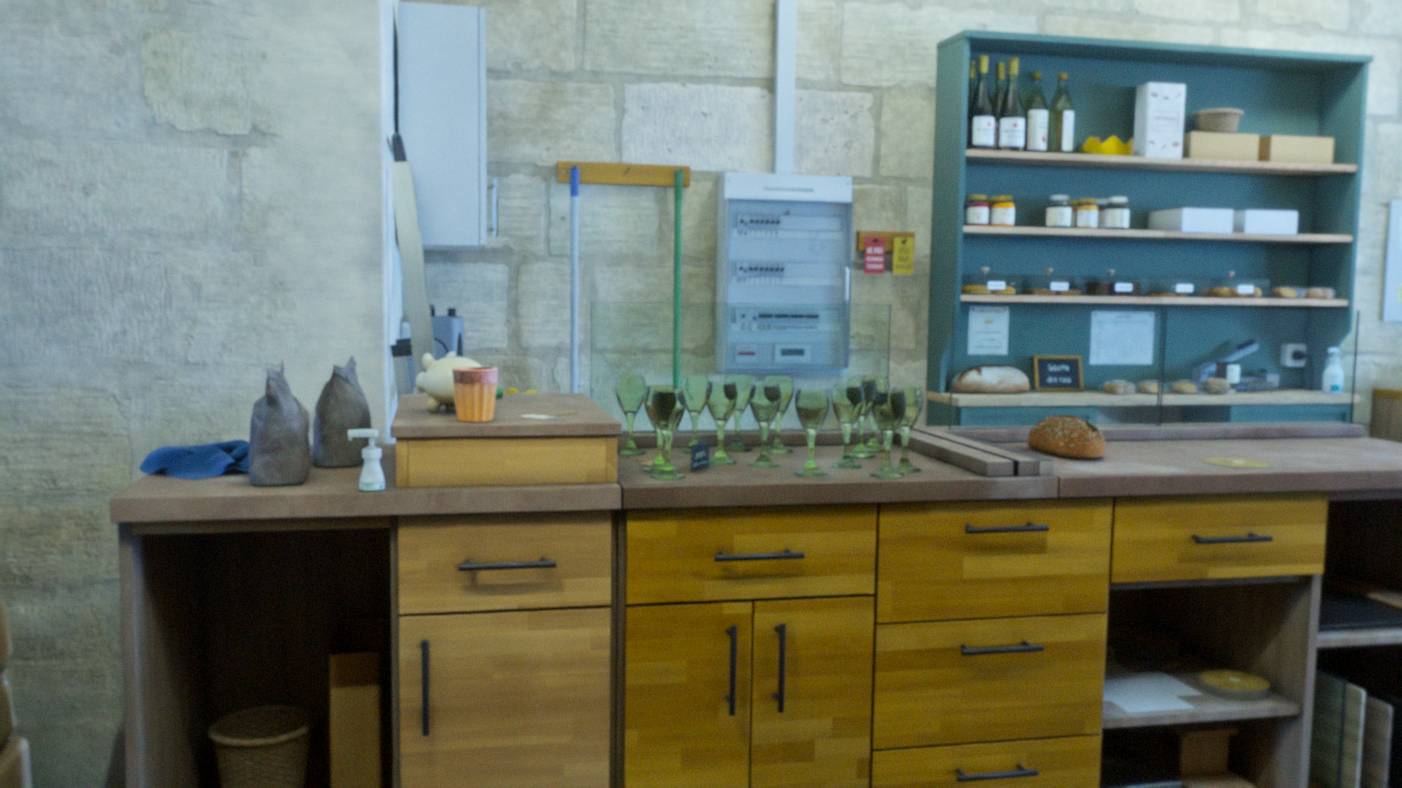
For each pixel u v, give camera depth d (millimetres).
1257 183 4399
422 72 3191
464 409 2105
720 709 2211
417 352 2800
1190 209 4121
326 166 2631
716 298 4012
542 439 2112
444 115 3213
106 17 2513
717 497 2144
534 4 3802
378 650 2621
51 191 2518
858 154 4077
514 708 2128
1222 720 2726
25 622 2588
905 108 4098
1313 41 4411
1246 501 2407
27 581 2589
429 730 2099
